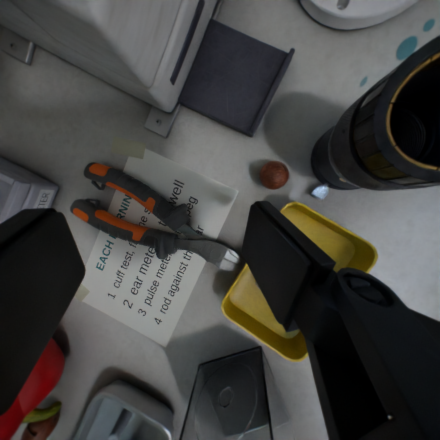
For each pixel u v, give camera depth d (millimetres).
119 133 196
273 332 179
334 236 170
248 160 179
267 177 154
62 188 209
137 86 145
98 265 209
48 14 110
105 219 182
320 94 167
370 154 95
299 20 166
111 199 202
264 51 160
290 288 53
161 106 166
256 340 190
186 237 180
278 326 183
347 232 149
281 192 177
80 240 210
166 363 205
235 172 182
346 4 154
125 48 108
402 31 157
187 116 185
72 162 205
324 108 167
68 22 105
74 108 201
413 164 87
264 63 161
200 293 195
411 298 168
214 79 167
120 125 195
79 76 197
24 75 205
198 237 179
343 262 170
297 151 173
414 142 129
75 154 204
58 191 210
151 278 201
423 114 119
